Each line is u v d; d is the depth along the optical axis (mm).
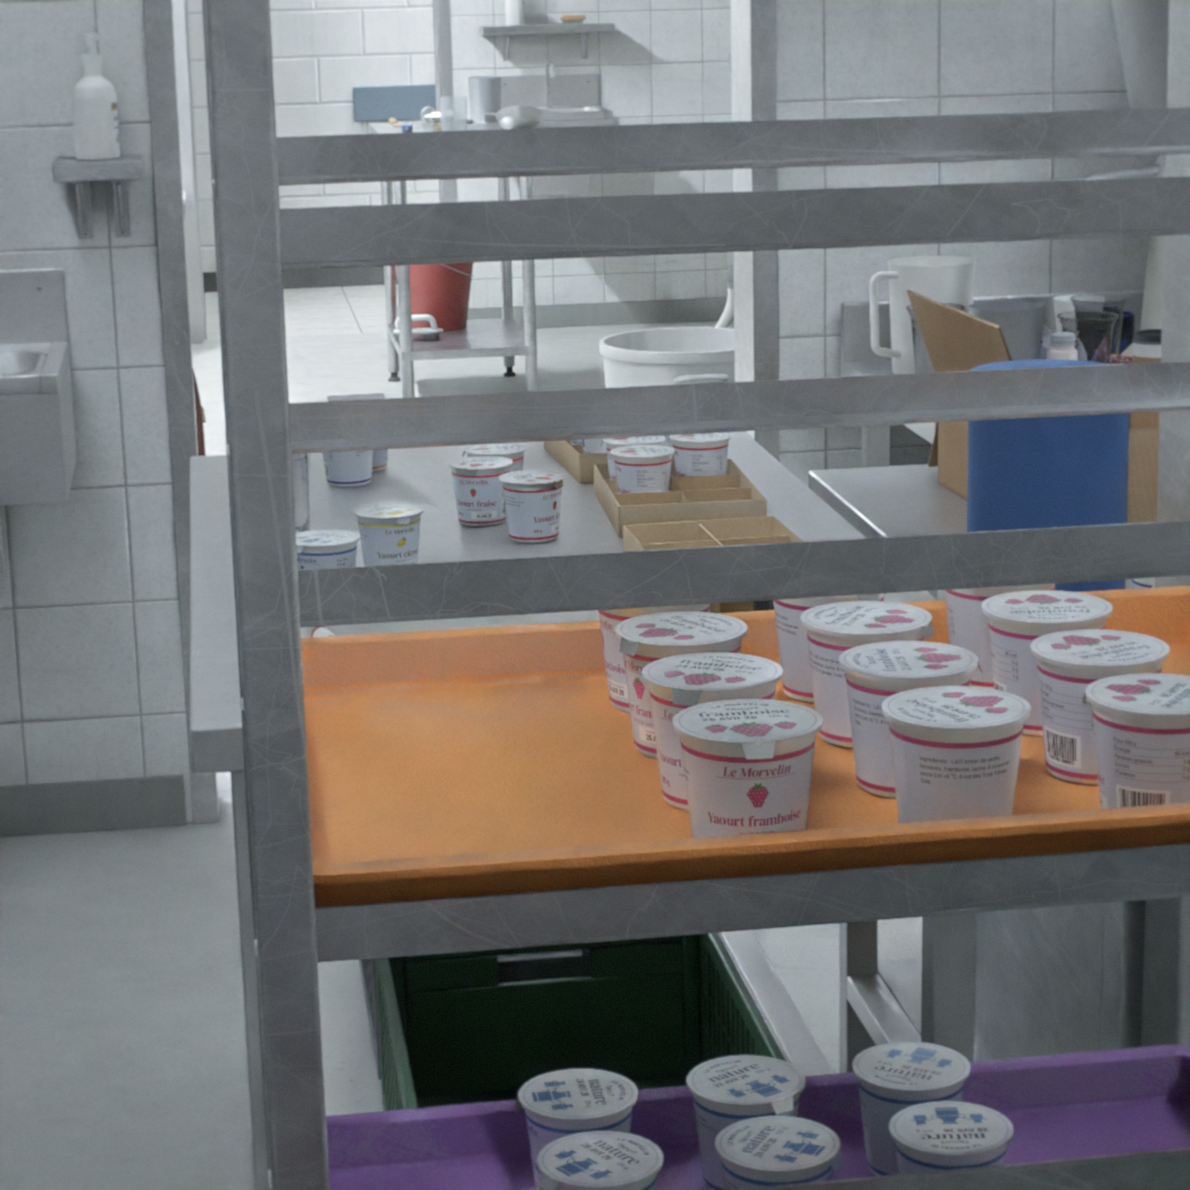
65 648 4515
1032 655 1412
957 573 1154
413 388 8563
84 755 4563
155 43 4299
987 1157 1475
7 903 4249
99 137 4221
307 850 1115
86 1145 3381
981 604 1495
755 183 4494
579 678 1556
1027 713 1240
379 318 10751
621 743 1434
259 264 1056
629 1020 2882
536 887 1179
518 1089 2883
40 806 4562
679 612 1440
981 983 2517
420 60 11600
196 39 11441
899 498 2970
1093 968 2180
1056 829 1196
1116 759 1256
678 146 1515
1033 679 1417
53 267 4365
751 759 1212
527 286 8532
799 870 1195
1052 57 4526
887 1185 1218
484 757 1415
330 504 3010
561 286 10355
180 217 4369
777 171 4496
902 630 1392
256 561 1083
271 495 1078
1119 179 1124
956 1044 2360
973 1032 2360
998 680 1435
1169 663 1564
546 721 1478
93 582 4496
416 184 11722
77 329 4394
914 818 1249
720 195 1100
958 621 1510
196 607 2556
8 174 4320
